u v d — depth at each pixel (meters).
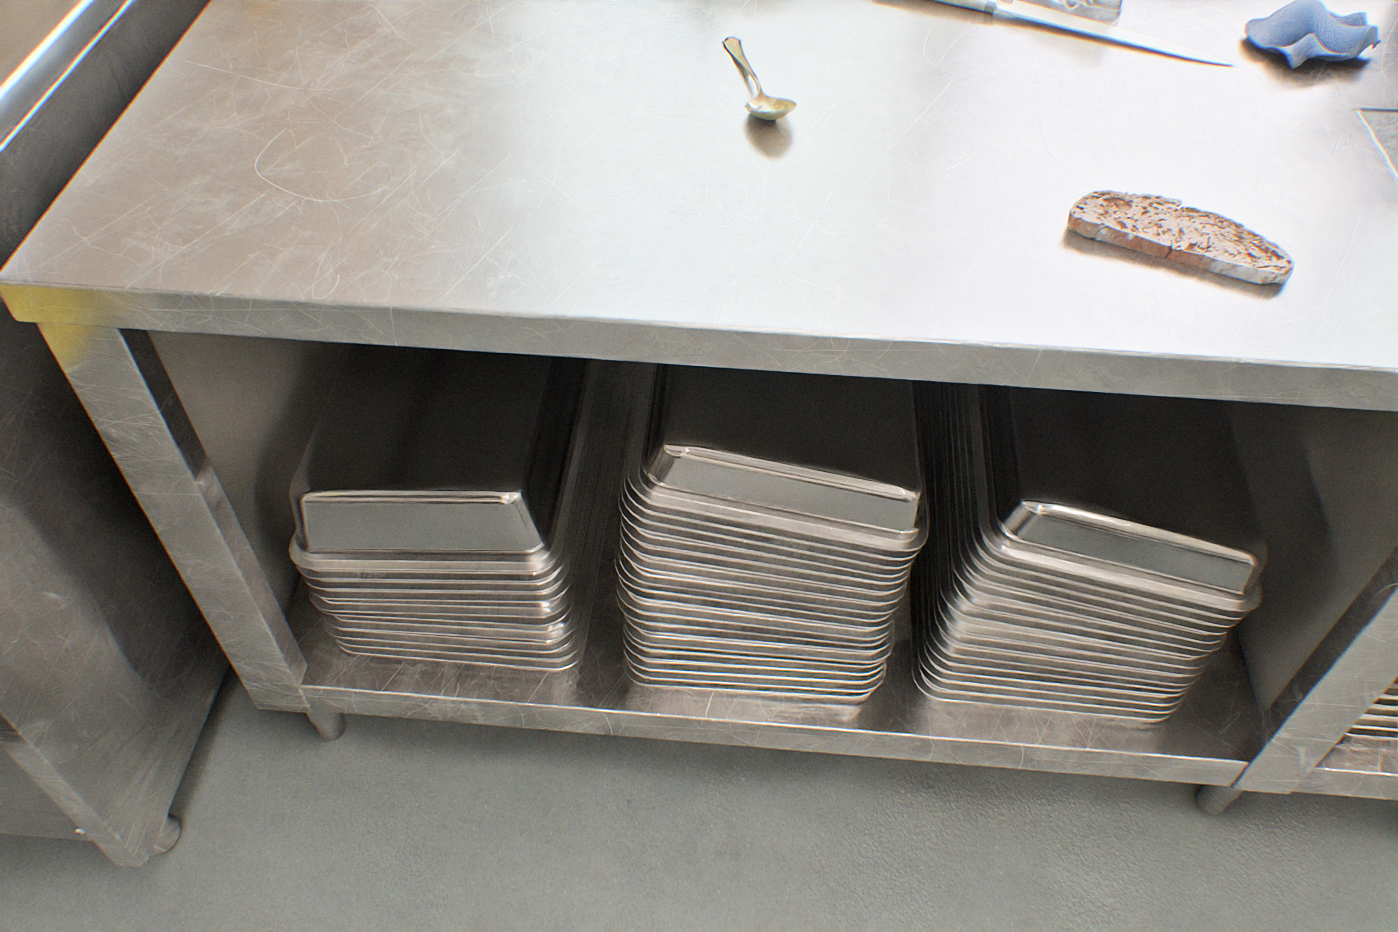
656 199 0.979
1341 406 0.875
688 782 1.527
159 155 1.018
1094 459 1.190
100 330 0.943
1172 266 0.923
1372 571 1.149
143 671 1.288
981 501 1.202
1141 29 1.186
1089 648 1.275
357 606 1.338
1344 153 1.035
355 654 1.419
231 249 0.929
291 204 0.971
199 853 1.457
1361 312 0.887
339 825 1.483
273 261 0.919
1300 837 1.482
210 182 0.991
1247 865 1.457
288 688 1.387
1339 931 1.402
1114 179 1.005
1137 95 1.099
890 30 1.180
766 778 1.531
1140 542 1.153
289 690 1.390
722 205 0.974
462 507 1.208
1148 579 1.183
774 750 1.559
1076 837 1.480
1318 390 0.865
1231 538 1.163
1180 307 0.889
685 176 1.003
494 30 1.174
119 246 0.930
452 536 1.238
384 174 1.001
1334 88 1.110
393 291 0.895
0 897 1.417
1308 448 1.298
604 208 0.970
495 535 1.230
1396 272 0.920
